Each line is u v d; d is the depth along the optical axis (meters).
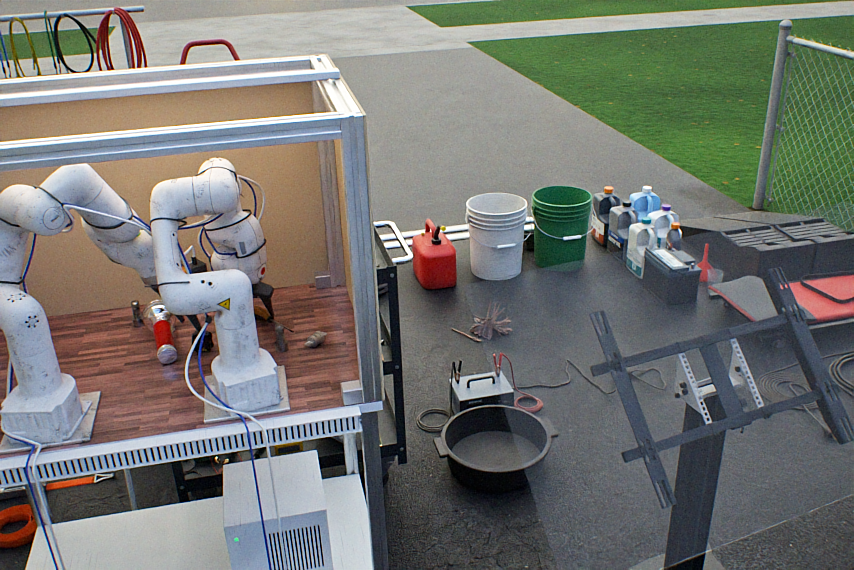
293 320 2.029
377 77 8.525
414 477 2.788
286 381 1.780
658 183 5.356
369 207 1.512
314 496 2.036
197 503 2.365
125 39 3.651
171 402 1.720
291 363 1.847
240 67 1.890
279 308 2.088
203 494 2.550
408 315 3.830
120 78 1.841
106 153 1.364
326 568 2.077
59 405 1.578
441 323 3.751
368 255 1.553
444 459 2.870
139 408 1.703
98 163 1.949
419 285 4.110
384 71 8.786
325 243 2.170
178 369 1.838
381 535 1.875
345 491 2.394
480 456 2.872
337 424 1.667
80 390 1.771
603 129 6.531
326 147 2.027
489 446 2.921
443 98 7.615
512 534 2.530
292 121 1.412
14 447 1.580
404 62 9.192
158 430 1.632
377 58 9.451
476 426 2.977
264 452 2.661
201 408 1.697
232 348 1.640
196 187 1.615
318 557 2.055
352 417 1.672
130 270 2.081
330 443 2.694
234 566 2.007
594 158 5.868
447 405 3.165
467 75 8.481
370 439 1.761
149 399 1.732
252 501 2.026
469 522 2.584
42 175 1.931
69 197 1.530
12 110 1.855
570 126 6.637
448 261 4.007
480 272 4.151
